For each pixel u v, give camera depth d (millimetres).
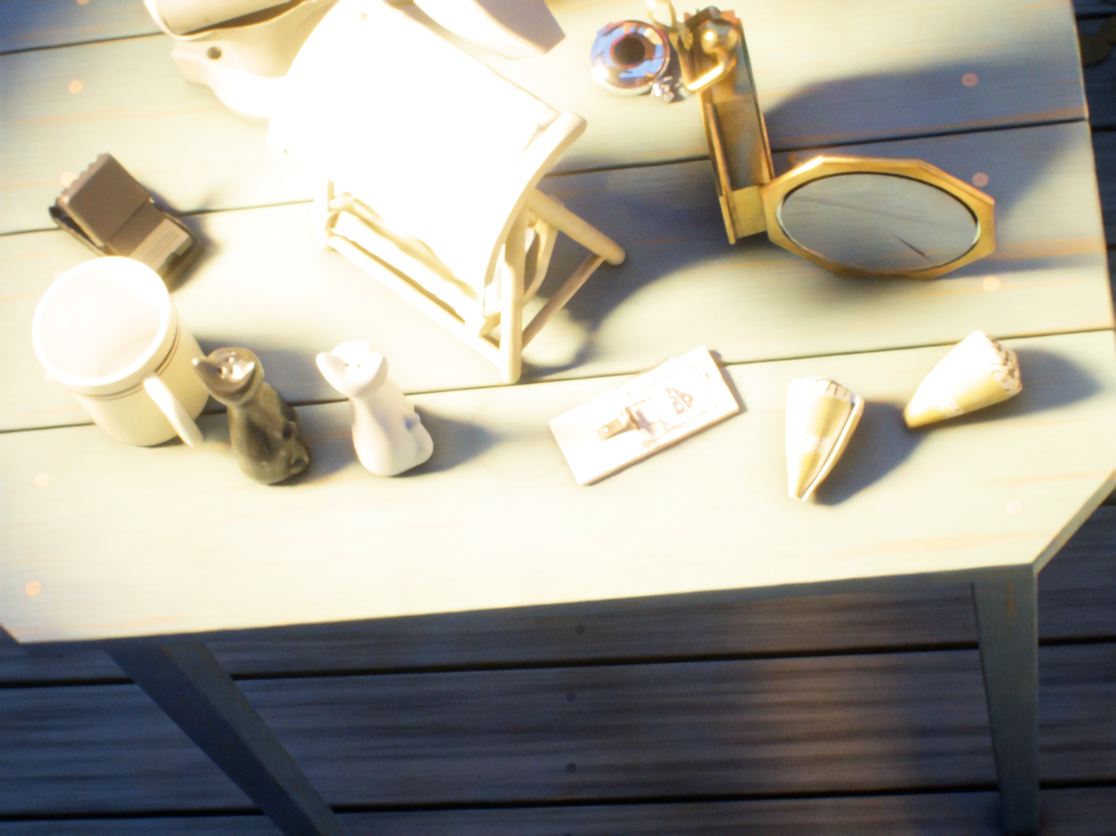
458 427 1443
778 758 2073
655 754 2093
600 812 2080
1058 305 1408
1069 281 1414
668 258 1467
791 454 1374
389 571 1411
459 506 1421
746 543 1380
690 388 1422
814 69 1505
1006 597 1531
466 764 2120
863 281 1437
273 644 2200
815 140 1484
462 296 1425
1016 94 1473
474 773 2115
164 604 1428
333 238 1497
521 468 1425
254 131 1560
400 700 2156
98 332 1477
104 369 1498
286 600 1415
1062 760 2028
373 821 2112
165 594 1431
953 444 1383
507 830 2088
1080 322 1401
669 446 1414
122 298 1461
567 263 1478
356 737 2148
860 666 2094
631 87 1511
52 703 2214
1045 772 2026
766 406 1414
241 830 2130
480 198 1332
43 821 2167
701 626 2136
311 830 1962
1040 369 1393
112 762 2179
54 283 1537
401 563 1412
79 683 2229
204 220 1537
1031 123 1464
